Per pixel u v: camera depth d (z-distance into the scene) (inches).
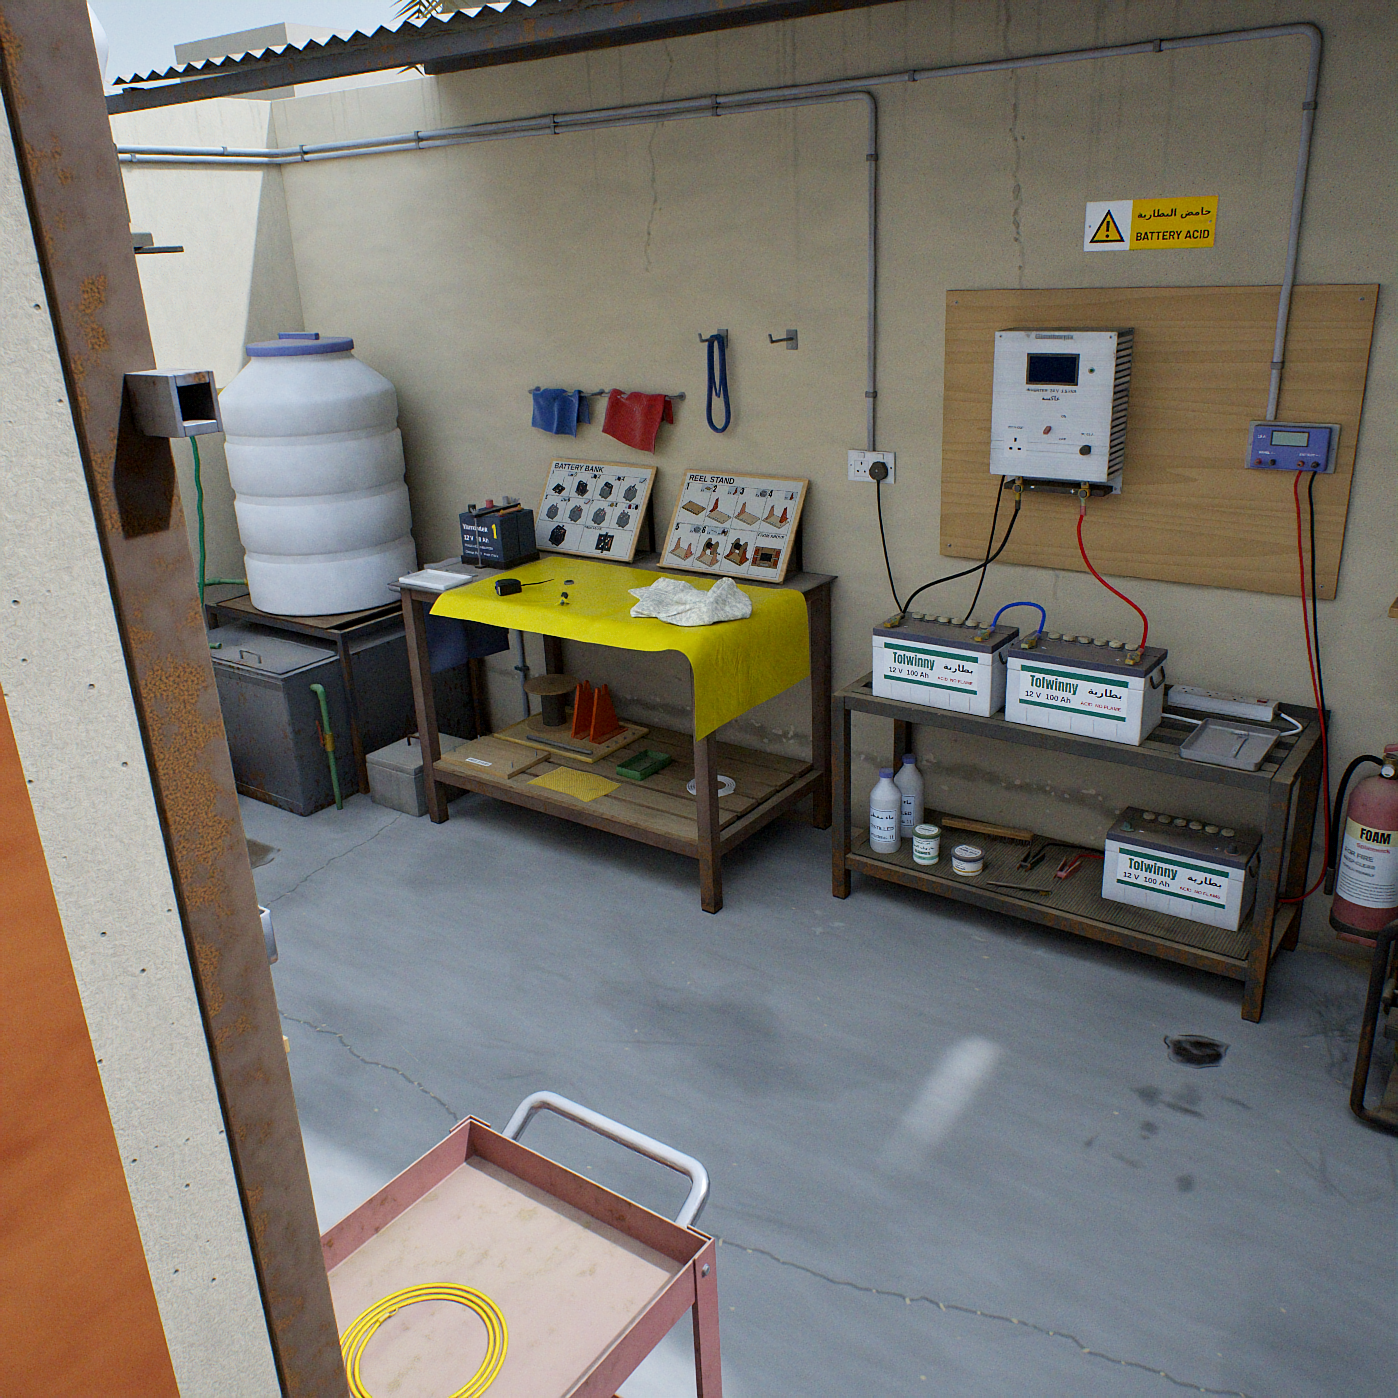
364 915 140.48
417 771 162.19
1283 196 107.56
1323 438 109.56
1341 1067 108.42
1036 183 119.21
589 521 159.36
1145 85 111.18
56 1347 25.20
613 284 151.92
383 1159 102.70
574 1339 48.08
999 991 121.26
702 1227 94.13
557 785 150.27
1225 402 114.67
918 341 131.10
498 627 170.64
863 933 132.29
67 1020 24.16
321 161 174.89
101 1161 25.30
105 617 23.38
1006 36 116.75
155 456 23.43
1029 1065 110.46
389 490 171.18
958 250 125.63
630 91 142.25
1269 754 111.68
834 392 138.74
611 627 130.50
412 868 150.62
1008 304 123.62
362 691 169.65
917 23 121.16
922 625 127.17
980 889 128.99
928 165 124.77
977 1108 105.41
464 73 155.39
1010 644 123.92
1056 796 137.97
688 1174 52.70
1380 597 112.73
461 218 162.97
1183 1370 80.78
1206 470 117.47
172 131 166.43
